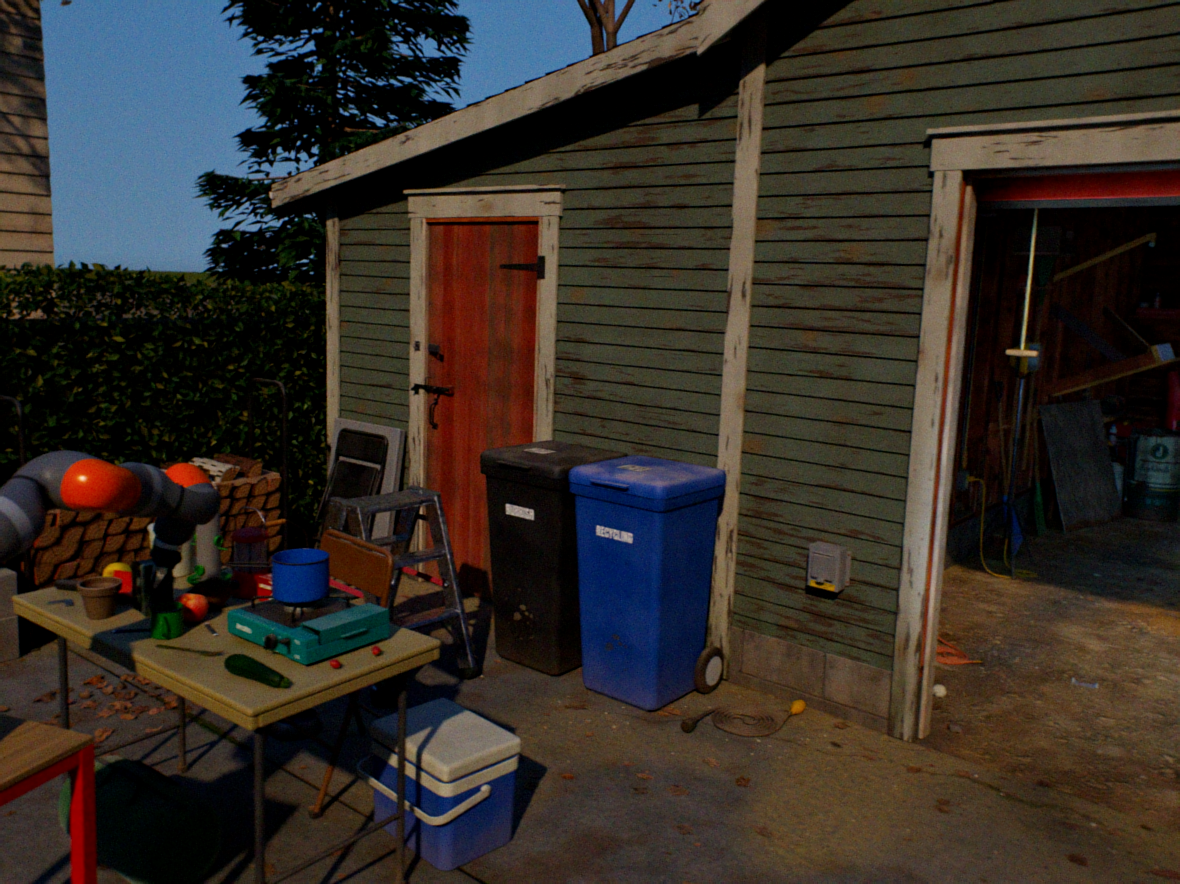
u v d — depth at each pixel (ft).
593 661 13.568
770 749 12.298
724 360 13.807
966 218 11.782
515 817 10.564
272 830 10.190
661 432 14.711
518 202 15.959
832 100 12.592
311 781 11.173
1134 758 12.470
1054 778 11.860
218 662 8.344
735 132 13.472
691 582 13.289
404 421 18.395
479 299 16.835
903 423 12.359
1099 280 27.925
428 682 13.928
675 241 14.236
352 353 19.175
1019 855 10.230
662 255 14.412
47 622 9.441
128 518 15.498
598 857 9.895
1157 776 12.030
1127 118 10.410
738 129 13.352
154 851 8.844
